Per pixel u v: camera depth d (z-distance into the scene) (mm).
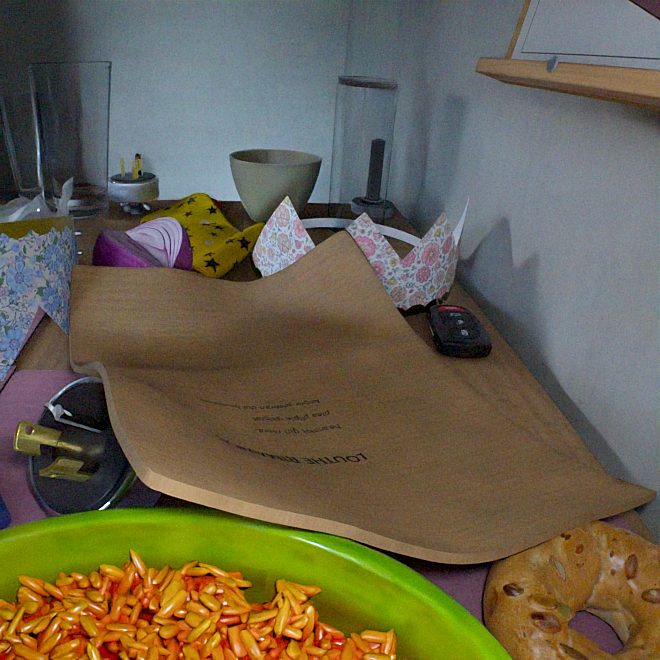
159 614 116
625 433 269
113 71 1159
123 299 321
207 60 1177
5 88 1139
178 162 1283
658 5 151
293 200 547
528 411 296
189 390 263
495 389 314
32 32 1091
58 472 168
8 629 107
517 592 155
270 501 128
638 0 161
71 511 180
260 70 1203
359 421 268
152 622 115
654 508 242
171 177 1298
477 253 474
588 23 188
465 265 503
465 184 500
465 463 239
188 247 363
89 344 297
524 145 381
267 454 221
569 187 324
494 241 438
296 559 131
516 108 391
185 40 1149
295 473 206
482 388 315
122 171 562
